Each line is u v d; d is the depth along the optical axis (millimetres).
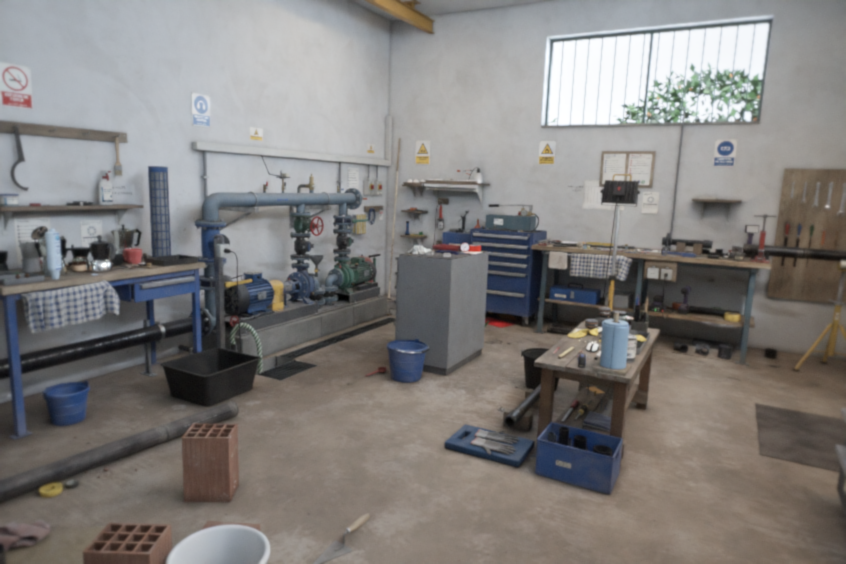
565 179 5998
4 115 3354
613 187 4155
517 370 4458
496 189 6381
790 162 5030
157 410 3472
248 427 3276
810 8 4825
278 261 5517
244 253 5121
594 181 5857
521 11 5996
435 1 5986
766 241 5194
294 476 2751
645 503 2614
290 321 4923
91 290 3228
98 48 3790
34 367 3241
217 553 1870
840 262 4503
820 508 2621
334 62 5929
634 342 2987
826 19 4782
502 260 5816
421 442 3158
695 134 5360
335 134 6072
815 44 4839
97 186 3885
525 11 5976
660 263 5035
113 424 3257
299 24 5419
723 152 5265
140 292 3578
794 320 5167
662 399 3936
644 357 3140
